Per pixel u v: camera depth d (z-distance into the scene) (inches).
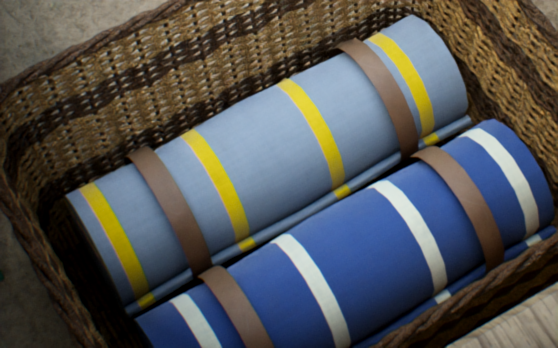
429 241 49.30
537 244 45.05
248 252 54.13
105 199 49.53
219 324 46.91
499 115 55.28
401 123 52.49
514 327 20.26
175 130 55.21
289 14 54.35
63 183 53.65
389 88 52.40
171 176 49.70
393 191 50.37
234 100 56.08
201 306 47.43
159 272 49.86
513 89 53.76
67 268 51.13
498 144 51.46
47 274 43.72
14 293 53.18
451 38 56.51
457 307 43.71
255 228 51.74
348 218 49.48
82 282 53.19
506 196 50.53
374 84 52.33
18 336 52.19
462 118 55.09
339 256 48.38
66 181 53.46
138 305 50.02
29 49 59.73
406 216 49.46
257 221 51.29
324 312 47.79
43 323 52.53
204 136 51.31
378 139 52.82
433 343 48.26
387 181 51.13
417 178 50.77
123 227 48.99
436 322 43.80
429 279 49.60
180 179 50.02
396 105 52.36
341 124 51.93
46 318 52.64
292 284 47.78
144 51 50.65
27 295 53.15
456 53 56.59
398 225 49.23
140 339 49.91
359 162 52.82
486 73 55.07
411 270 49.06
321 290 47.88
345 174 52.69
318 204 52.66
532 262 44.69
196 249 49.63
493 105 55.71
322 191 52.65
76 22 60.65
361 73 53.04
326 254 48.48
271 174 50.85
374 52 53.23
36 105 49.20
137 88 51.93
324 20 55.95
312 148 51.45
